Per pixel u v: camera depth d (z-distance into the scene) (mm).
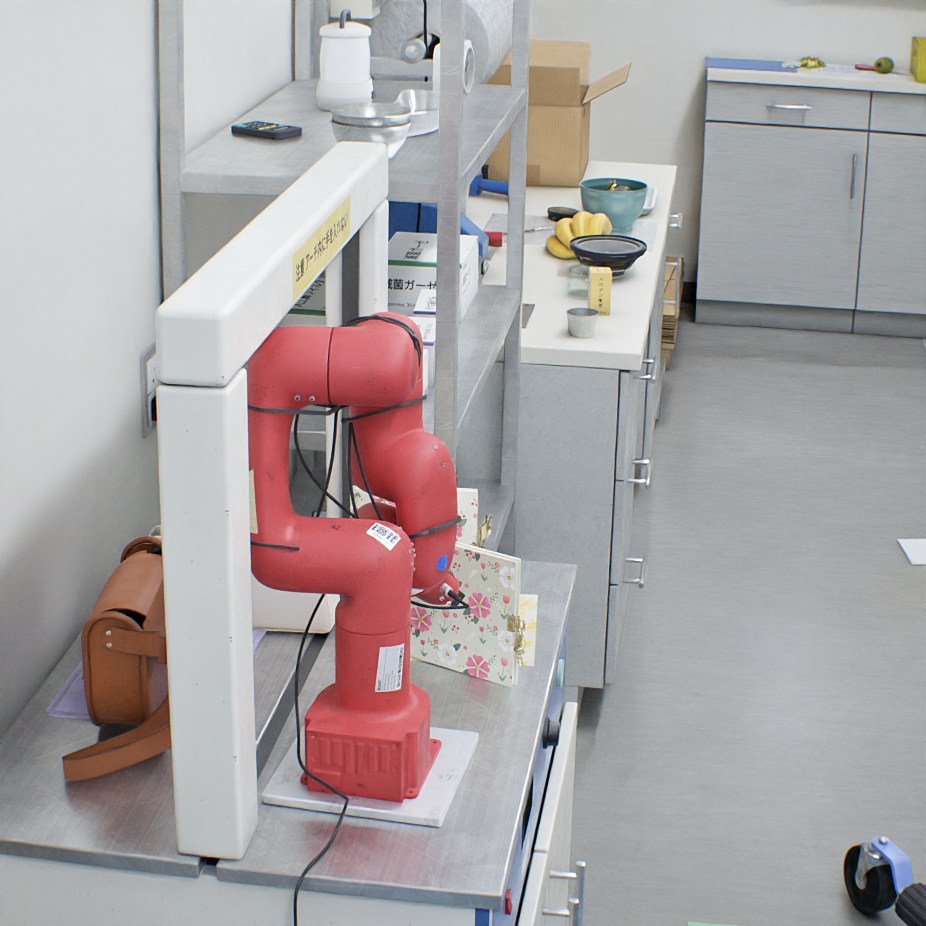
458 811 2026
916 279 6448
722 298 6572
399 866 1921
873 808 3593
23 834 1953
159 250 2701
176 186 2658
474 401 2948
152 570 2201
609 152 6784
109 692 2108
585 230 4228
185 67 2753
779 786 3673
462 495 2447
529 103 4884
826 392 5984
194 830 1914
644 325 3766
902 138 6291
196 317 1726
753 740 3848
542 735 2373
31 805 2009
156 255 2688
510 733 2192
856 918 3238
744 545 4808
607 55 6666
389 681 2023
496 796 2057
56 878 1961
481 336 3216
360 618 1996
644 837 3492
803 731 3885
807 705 3994
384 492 2060
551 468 3694
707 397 5910
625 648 4243
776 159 6380
